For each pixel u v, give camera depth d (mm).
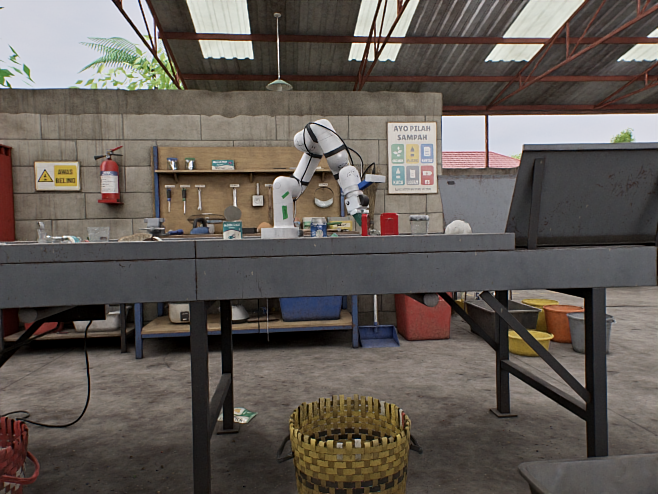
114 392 2640
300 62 7767
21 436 1221
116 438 2051
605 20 7065
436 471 1710
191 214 3942
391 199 4124
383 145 4101
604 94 9408
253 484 1649
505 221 2161
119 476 1733
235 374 2903
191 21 6656
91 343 3837
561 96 9395
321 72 8097
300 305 3538
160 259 1395
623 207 1563
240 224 1858
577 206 1545
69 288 1372
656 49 7962
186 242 1399
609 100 9698
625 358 3105
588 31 7328
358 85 8635
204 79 8016
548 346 3200
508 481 1640
